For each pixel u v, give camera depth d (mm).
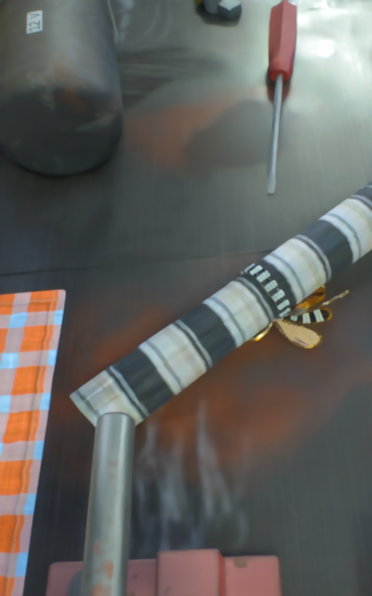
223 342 368
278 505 344
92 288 452
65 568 330
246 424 374
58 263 471
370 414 367
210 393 389
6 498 366
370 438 358
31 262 476
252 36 610
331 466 352
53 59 446
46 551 346
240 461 361
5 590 336
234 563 320
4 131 464
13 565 343
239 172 501
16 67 447
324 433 364
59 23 475
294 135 518
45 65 441
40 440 385
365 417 366
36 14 480
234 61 590
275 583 312
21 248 486
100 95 457
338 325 405
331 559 324
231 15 629
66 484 368
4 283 467
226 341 369
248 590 312
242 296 373
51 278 463
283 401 379
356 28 594
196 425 378
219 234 466
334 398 376
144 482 362
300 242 389
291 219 464
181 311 429
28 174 536
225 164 508
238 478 355
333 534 331
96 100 457
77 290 453
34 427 391
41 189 523
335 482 347
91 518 160
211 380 395
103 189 512
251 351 403
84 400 350
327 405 374
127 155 533
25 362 420
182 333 364
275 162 495
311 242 387
